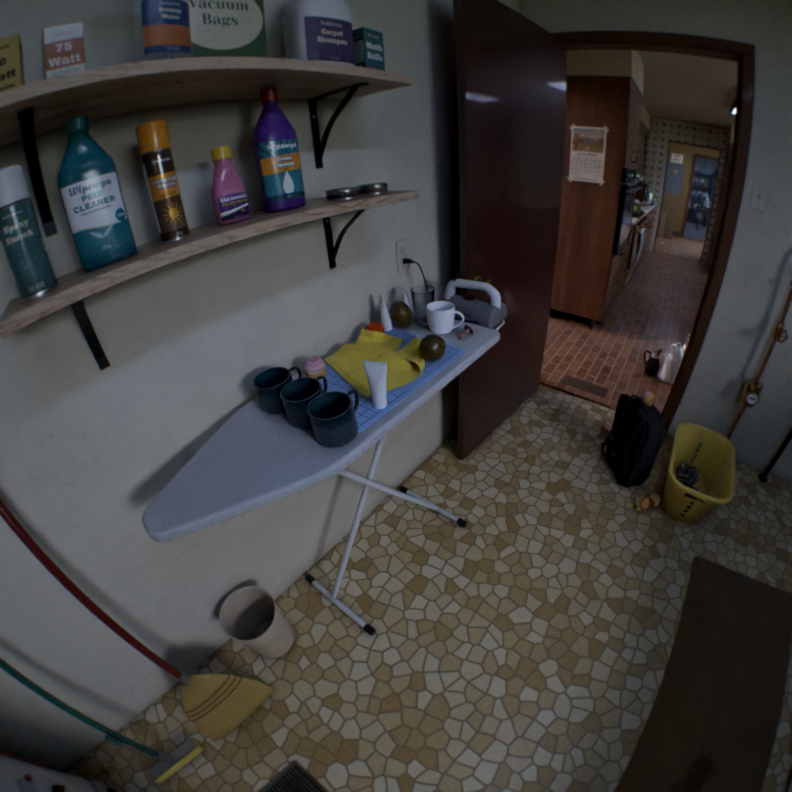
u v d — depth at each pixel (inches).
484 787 27.74
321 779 28.85
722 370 60.91
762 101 33.79
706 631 38.56
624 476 61.86
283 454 29.04
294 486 26.41
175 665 36.61
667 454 70.14
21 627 19.33
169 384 29.37
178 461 32.11
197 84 17.43
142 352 26.48
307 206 28.15
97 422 24.59
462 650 43.21
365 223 41.95
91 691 25.94
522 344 75.30
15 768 10.37
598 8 41.16
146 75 12.97
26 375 18.85
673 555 50.69
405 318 45.51
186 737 30.85
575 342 114.09
